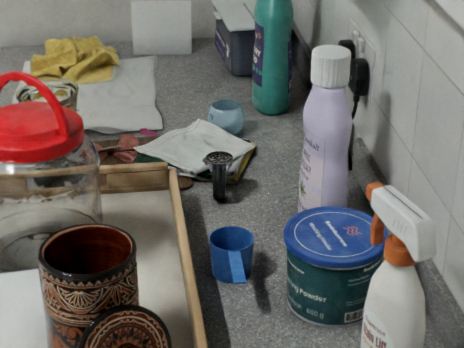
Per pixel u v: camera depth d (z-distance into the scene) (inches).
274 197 56.00
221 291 47.60
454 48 41.29
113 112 66.08
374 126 54.78
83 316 38.36
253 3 74.89
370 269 43.76
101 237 41.02
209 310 46.20
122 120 64.02
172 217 51.77
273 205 55.17
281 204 55.28
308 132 50.02
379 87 53.25
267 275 48.86
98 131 63.78
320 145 49.41
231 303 46.71
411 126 47.96
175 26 75.23
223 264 47.56
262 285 48.07
